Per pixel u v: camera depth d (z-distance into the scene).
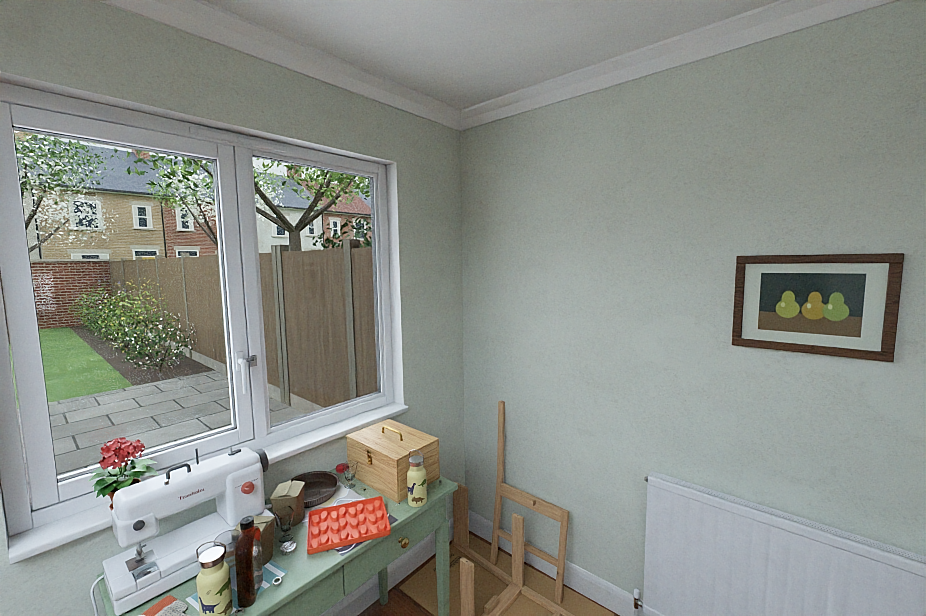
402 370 1.961
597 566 1.867
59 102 1.073
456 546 2.227
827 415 1.287
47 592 1.056
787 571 1.327
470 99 1.934
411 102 1.864
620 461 1.750
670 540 1.562
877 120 1.159
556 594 1.863
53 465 1.107
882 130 1.154
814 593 1.283
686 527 1.521
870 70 1.159
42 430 1.087
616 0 1.208
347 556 1.185
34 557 1.034
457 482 2.333
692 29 1.367
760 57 1.319
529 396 2.033
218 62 1.286
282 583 1.086
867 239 1.193
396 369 1.991
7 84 1.003
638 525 1.723
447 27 1.336
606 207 1.694
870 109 1.166
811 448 1.321
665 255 1.560
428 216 2.034
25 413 1.061
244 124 1.355
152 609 1.006
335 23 1.305
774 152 1.317
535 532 2.083
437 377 2.153
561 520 1.867
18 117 1.022
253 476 1.231
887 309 1.163
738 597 1.425
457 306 2.244
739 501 1.425
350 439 1.611
